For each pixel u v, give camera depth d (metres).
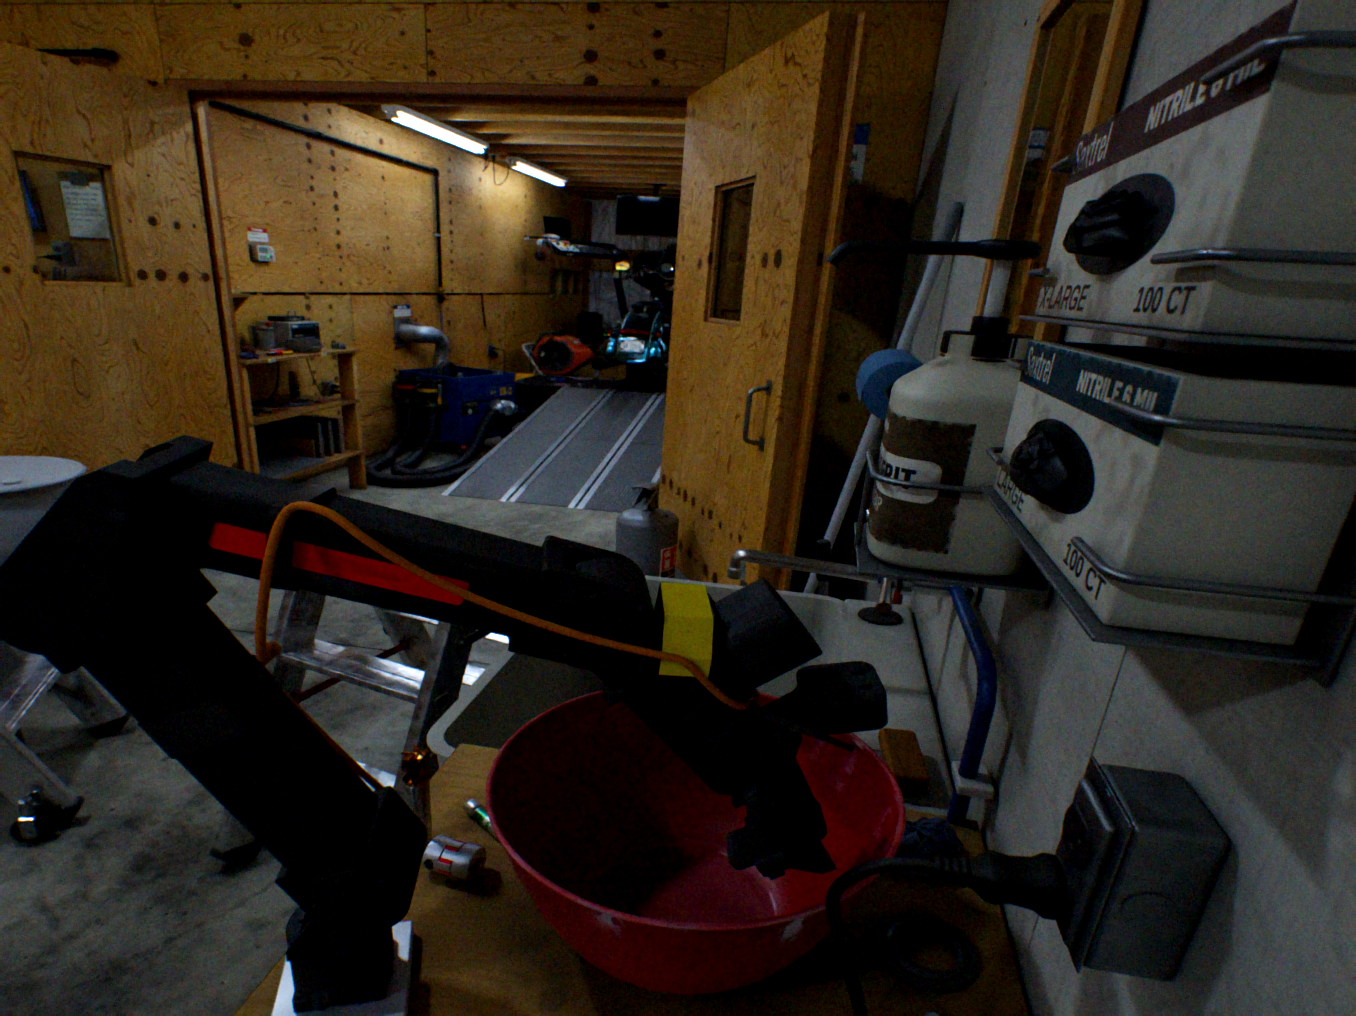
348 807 0.472
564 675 1.327
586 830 0.659
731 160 2.233
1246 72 0.266
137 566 0.379
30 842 1.724
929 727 0.964
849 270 2.690
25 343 2.531
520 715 1.137
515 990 0.539
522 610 0.418
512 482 4.772
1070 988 0.492
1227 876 0.346
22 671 1.939
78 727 2.157
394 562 0.382
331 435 4.315
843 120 1.783
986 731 0.696
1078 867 0.373
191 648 0.414
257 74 2.814
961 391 0.602
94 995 1.380
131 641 0.402
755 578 2.208
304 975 0.494
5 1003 1.357
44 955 1.453
